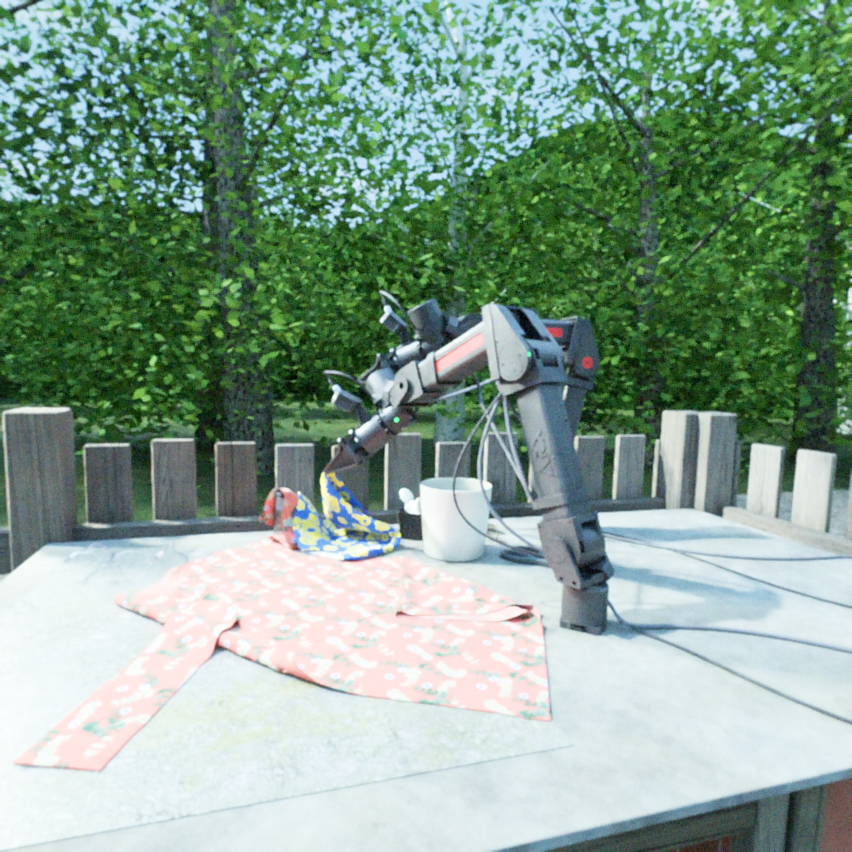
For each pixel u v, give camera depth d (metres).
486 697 0.586
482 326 0.845
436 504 1.003
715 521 1.349
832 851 0.606
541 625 0.765
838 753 0.515
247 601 0.814
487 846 0.405
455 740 0.519
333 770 0.477
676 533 1.236
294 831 0.414
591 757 0.502
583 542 0.742
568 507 0.751
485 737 0.525
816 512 1.246
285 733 0.524
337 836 0.410
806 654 0.700
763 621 0.794
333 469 1.073
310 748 0.504
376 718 0.550
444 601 0.825
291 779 0.465
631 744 0.521
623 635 0.741
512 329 0.782
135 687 0.589
